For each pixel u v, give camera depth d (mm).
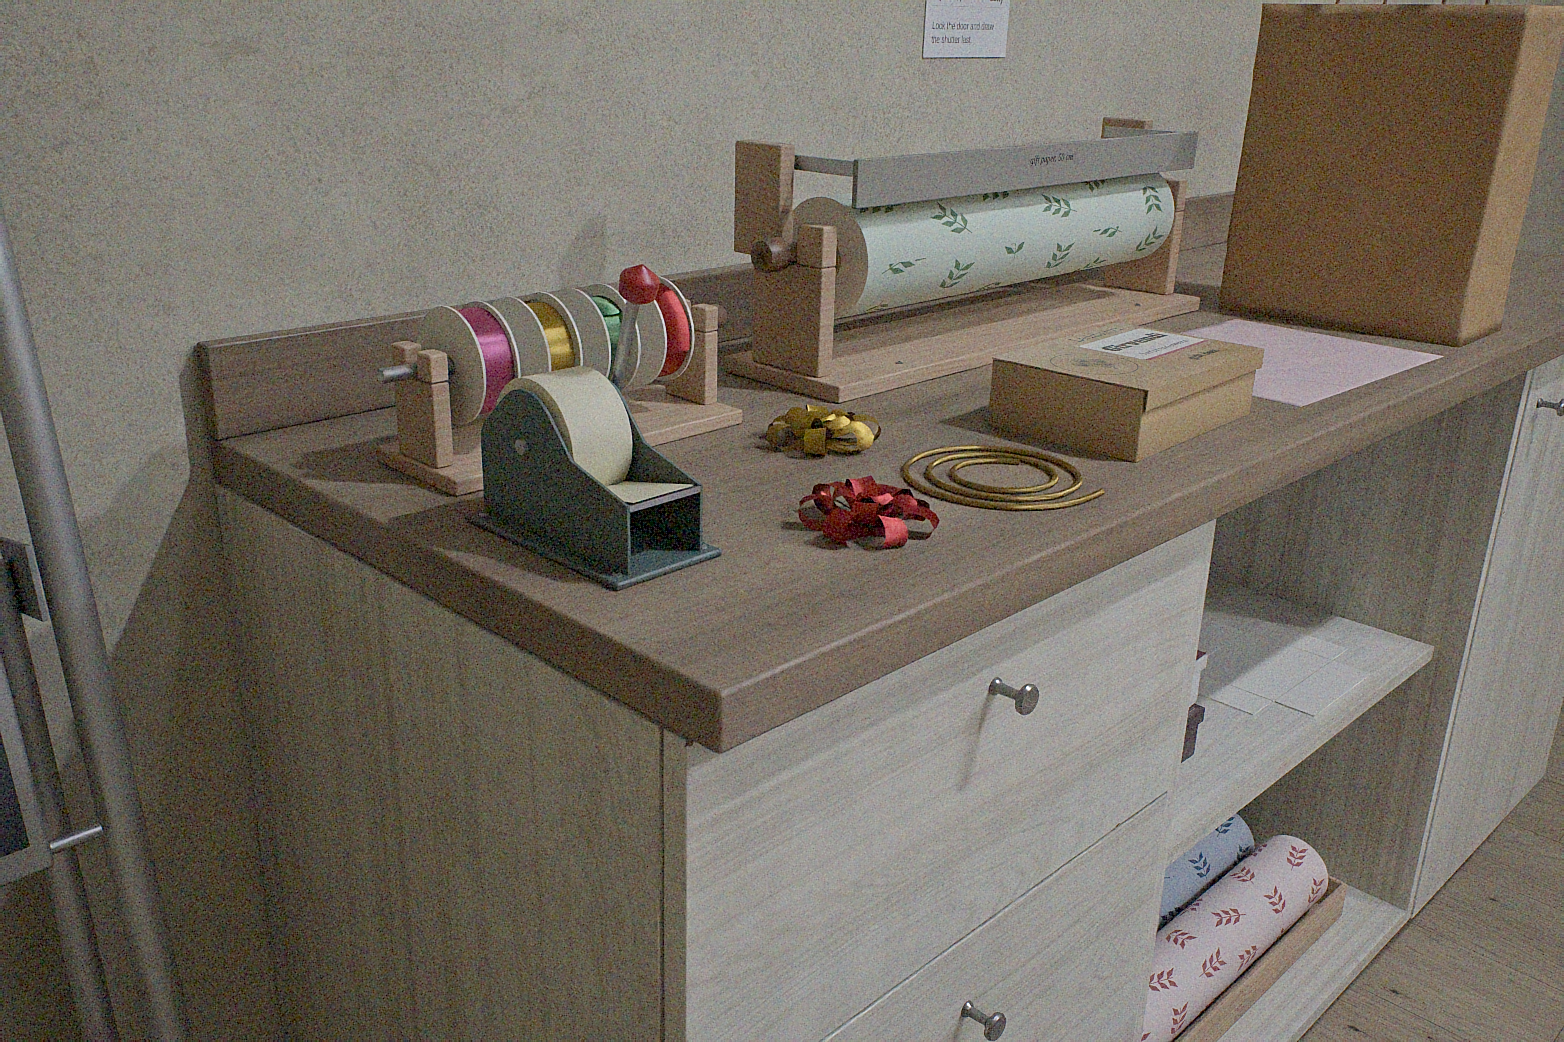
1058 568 831
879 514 839
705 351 1042
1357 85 1374
